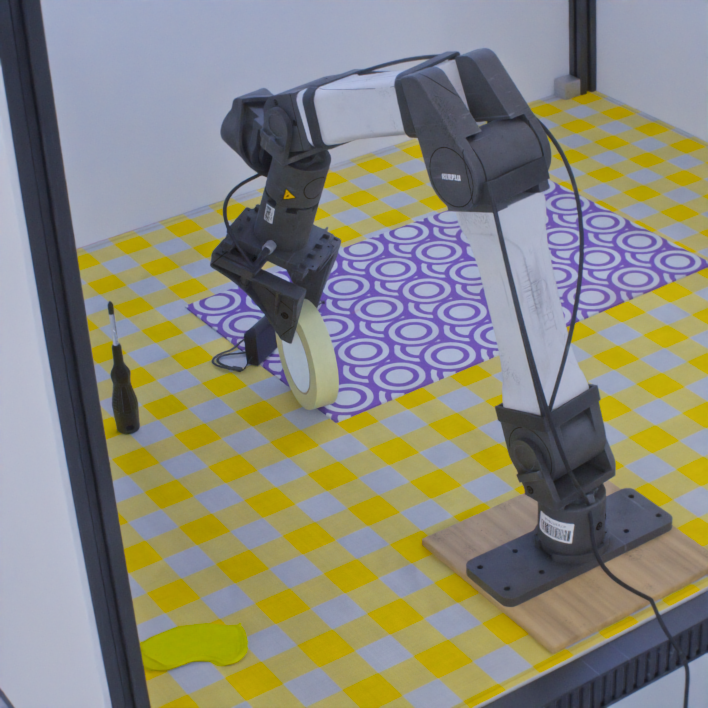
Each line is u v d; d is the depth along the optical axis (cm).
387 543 167.8
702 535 165.6
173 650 155.5
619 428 182.2
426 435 183.3
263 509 173.8
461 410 187.0
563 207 226.2
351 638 156.1
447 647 154.2
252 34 226.3
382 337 200.6
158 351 201.5
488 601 159.3
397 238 221.4
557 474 156.2
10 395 118.0
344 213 229.0
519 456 157.8
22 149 102.8
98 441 114.6
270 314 182.2
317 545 168.2
